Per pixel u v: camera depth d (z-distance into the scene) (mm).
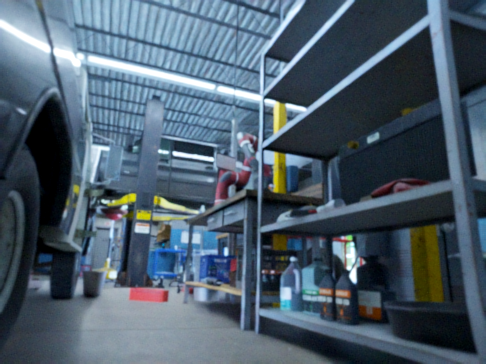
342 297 1459
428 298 1693
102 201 7813
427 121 1306
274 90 2306
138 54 6850
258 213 2152
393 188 1210
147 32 6249
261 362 1326
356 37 1761
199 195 7692
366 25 1671
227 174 3149
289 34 2255
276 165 3513
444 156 1221
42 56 752
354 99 1639
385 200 1172
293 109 7600
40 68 751
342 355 1474
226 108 9005
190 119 9737
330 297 1544
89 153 3272
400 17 1608
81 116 1627
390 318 1187
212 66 7180
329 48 1858
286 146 2273
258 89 8090
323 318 1562
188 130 9954
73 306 2885
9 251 1185
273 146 2280
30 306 2775
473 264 856
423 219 1612
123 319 2298
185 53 6730
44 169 1784
